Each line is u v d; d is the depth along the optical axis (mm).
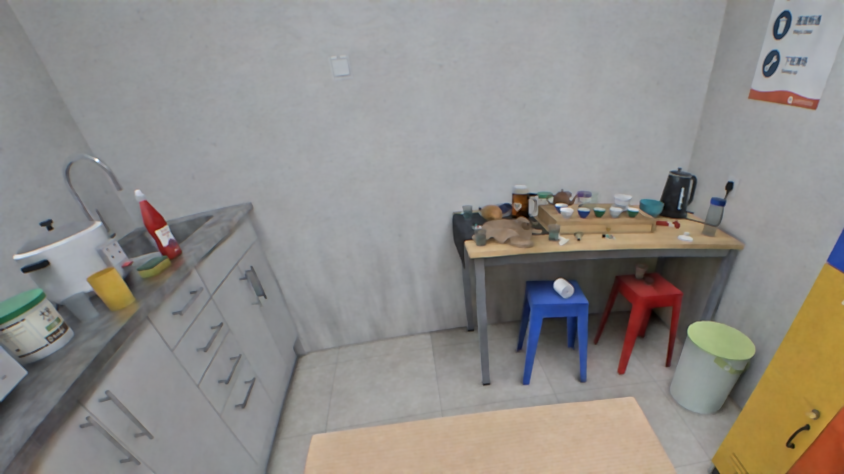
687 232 1550
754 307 1642
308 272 1877
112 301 821
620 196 1637
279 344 1833
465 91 1398
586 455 977
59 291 844
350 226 1751
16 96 843
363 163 1541
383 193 1666
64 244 787
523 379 1982
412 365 2117
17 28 802
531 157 1669
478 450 996
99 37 927
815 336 946
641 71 1423
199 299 1164
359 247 1845
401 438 1023
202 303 1181
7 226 867
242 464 1346
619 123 1596
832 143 1053
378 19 1137
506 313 2364
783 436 1140
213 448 1172
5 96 807
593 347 2218
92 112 1088
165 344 978
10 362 604
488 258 1467
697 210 1841
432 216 1807
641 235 1571
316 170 1514
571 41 1303
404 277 2035
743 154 1440
